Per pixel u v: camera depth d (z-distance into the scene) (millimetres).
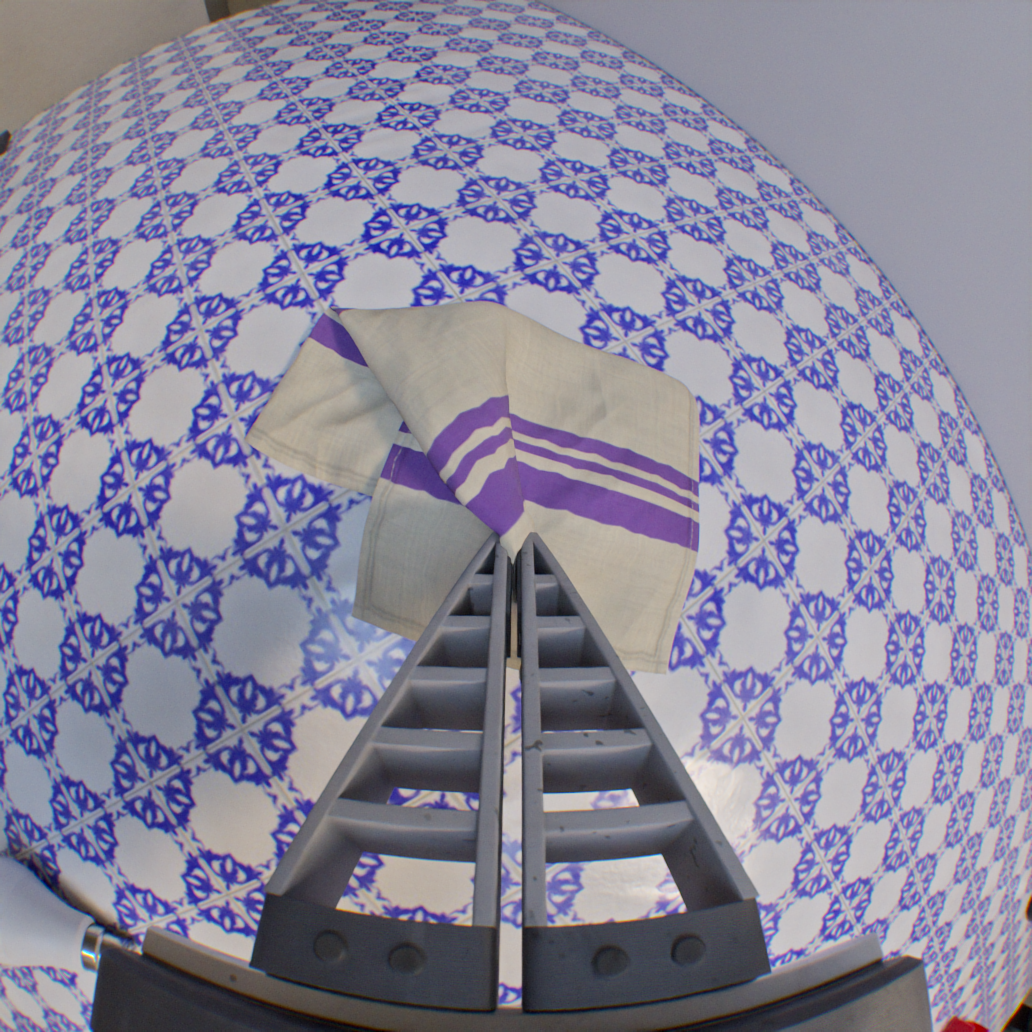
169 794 135
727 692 181
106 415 167
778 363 230
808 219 282
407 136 235
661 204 249
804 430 222
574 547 168
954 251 214
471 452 130
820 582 202
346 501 177
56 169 197
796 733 181
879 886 165
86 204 192
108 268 184
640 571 170
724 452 209
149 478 165
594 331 213
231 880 130
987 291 206
